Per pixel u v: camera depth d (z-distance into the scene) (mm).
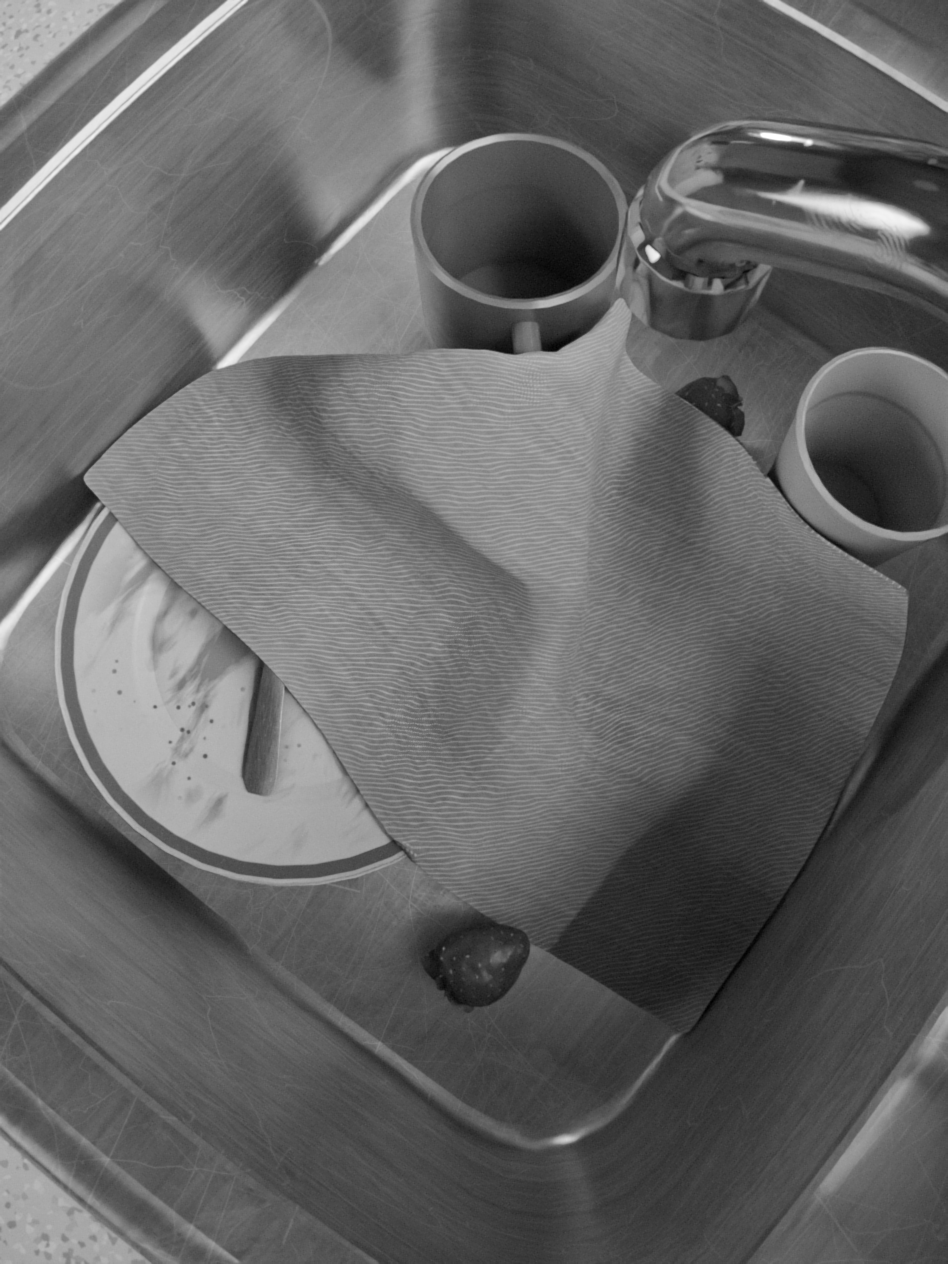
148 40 322
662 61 385
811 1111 271
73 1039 252
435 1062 402
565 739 407
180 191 372
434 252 427
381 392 395
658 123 417
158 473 438
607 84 415
